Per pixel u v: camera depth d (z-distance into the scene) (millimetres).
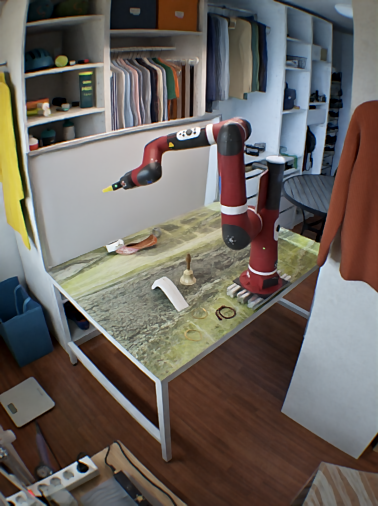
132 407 1753
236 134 1277
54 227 1833
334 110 4651
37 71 1616
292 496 1471
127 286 1786
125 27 1721
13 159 1664
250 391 2112
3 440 1037
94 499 831
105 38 1647
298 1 2411
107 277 1848
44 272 2041
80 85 1785
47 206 1755
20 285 2328
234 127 1277
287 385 2143
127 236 2226
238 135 1280
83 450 1709
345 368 1523
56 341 2431
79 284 1789
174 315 1609
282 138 3634
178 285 1802
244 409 1995
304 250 2115
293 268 1947
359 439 1569
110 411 1959
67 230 1900
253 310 1644
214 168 2566
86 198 1911
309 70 3083
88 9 1647
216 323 1567
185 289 1775
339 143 4929
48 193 1731
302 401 1809
